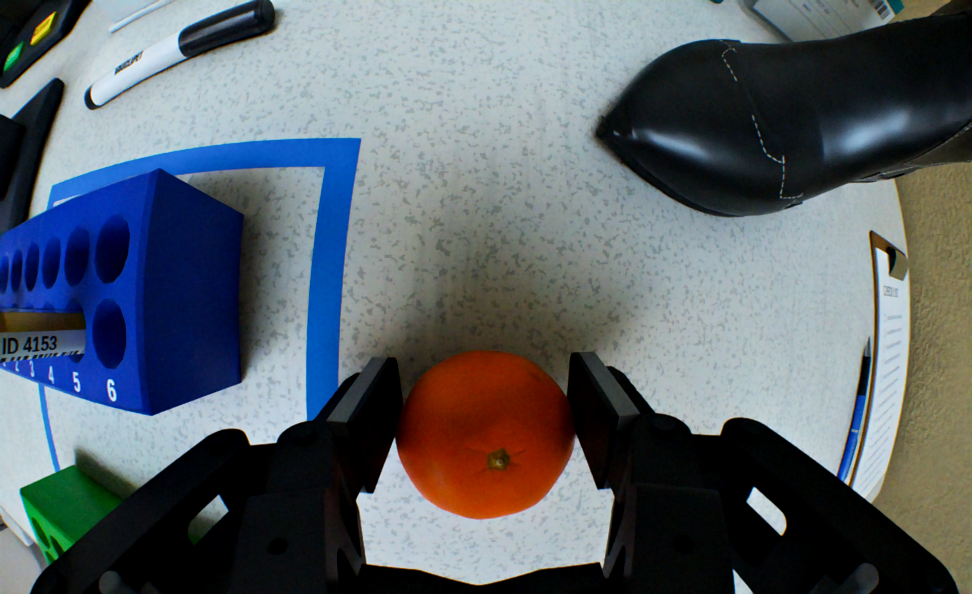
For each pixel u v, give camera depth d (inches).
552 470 3.14
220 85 3.90
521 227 4.58
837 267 5.97
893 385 6.97
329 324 4.16
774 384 5.35
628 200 4.85
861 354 6.28
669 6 5.32
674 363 4.91
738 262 5.20
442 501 3.03
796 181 3.71
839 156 3.19
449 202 4.44
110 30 2.93
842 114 2.84
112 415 3.44
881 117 2.18
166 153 3.73
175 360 2.54
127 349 1.99
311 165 4.15
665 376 4.88
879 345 6.42
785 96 3.36
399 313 4.31
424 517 4.27
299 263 4.12
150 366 2.15
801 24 5.26
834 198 6.11
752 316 5.24
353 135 4.26
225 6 3.82
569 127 4.74
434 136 4.43
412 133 4.38
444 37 4.48
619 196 4.82
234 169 3.97
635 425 2.26
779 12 5.39
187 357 2.76
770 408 5.33
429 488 3.02
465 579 4.33
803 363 5.55
